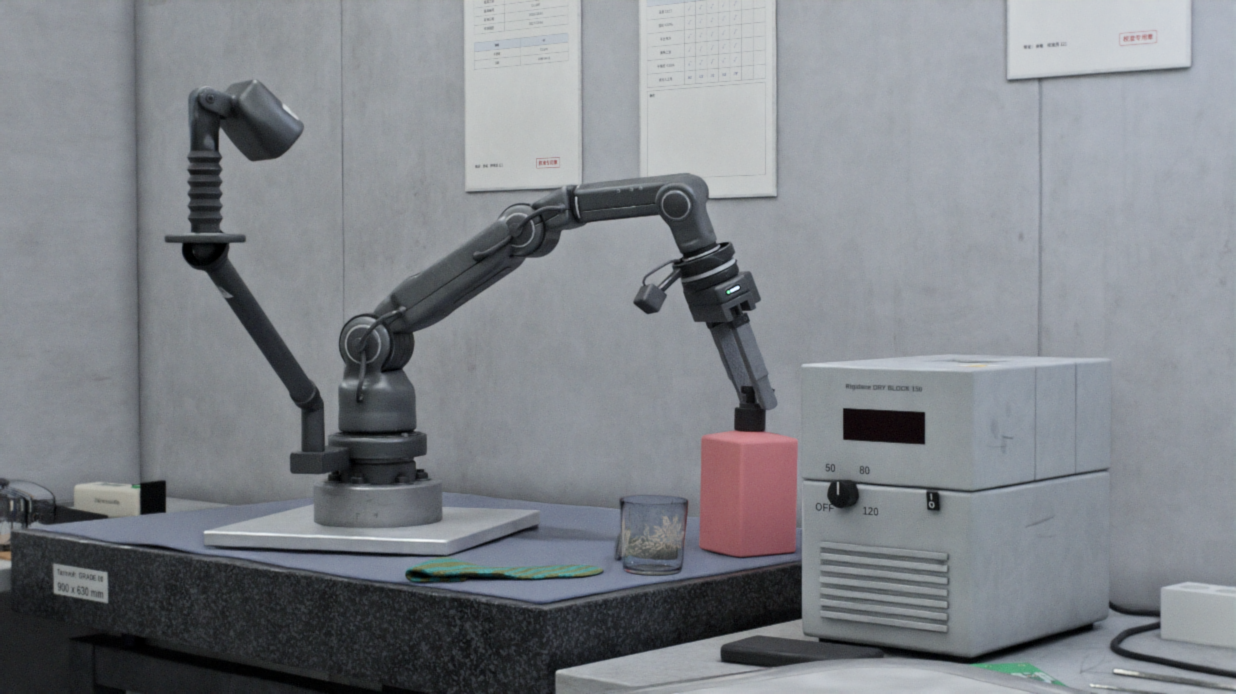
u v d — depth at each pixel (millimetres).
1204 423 2168
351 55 3045
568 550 2312
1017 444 1950
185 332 3332
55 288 3298
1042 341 2294
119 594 2382
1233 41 2134
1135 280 2216
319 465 2307
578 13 2736
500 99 2837
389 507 2355
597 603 1982
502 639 1968
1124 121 2219
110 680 2476
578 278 2756
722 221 2590
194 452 3326
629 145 2689
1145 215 2206
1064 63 2260
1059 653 1965
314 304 3117
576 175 2747
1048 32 2272
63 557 2455
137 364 3416
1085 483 2054
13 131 3236
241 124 2030
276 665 3204
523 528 2467
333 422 3097
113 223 3376
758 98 2541
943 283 2377
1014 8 2299
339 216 3073
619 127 2700
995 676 838
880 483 1954
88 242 3341
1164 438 2199
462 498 2836
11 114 3233
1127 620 2145
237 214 3234
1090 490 2063
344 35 3054
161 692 2408
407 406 2398
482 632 1986
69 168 3312
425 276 2359
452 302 2370
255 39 3192
